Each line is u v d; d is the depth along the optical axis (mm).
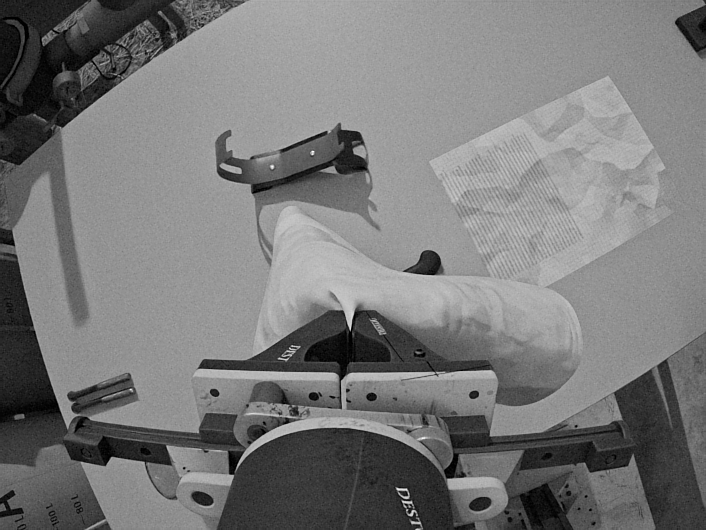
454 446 126
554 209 568
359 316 197
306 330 183
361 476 88
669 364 1210
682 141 538
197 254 658
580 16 584
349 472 89
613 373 530
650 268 534
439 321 227
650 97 553
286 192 641
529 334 265
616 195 552
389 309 211
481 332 244
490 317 248
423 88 619
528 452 124
